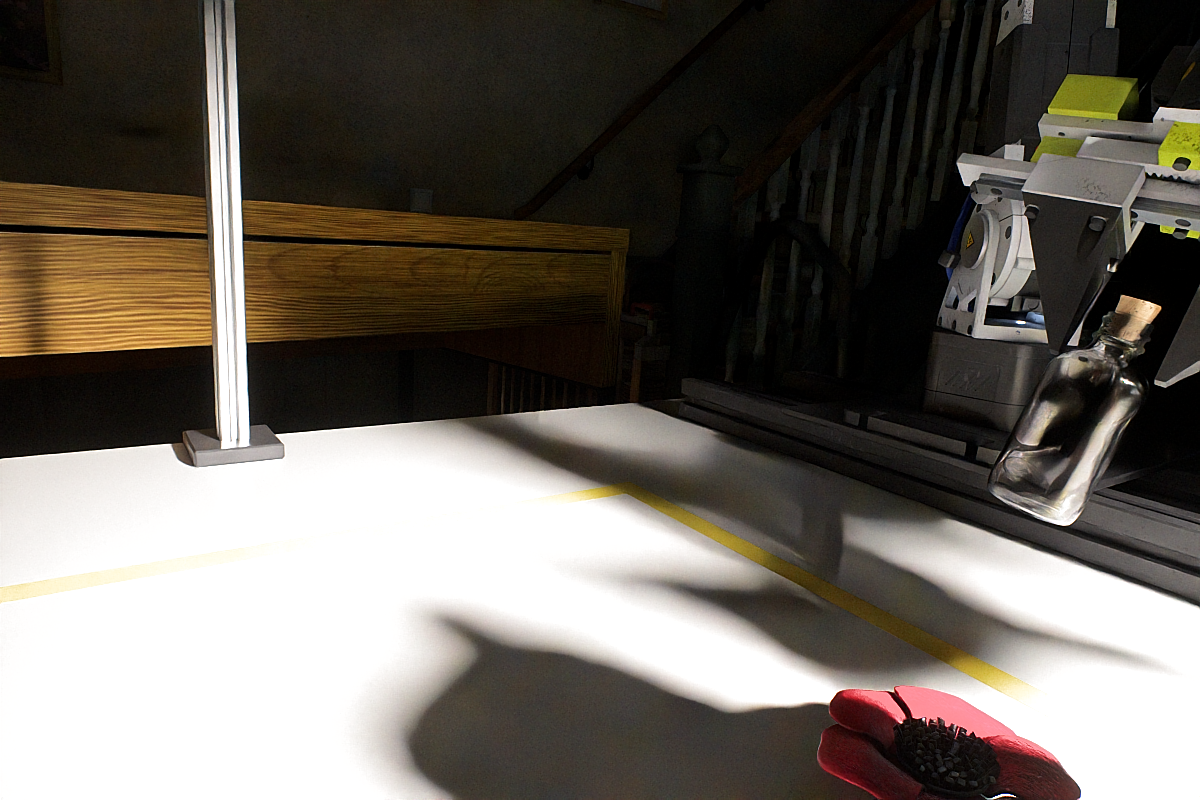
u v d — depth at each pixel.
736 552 0.452
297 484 0.513
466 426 0.688
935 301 2.527
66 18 2.002
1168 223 0.332
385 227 1.028
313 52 2.338
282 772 0.250
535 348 1.531
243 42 2.231
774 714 0.299
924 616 0.388
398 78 2.491
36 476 0.494
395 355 2.695
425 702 0.291
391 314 1.065
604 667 0.323
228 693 0.288
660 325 2.564
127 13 2.069
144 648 0.313
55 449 2.203
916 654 0.351
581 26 2.802
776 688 0.316
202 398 2.385
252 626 0.335
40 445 2.175
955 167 2.496
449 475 0.552
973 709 0.271
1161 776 0.278
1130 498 0.475
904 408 0.621
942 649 0.357
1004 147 0.538
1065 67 0.540
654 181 3.132
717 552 0.450
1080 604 0.415
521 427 0.698
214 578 0.376
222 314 0.536
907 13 2.165
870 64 2.119
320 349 1.529
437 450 0.610
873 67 2.136
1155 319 3.481
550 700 0.298
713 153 1.898
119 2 2.054
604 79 2.902
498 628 0.348
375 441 0.623
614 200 3.047
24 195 0.742
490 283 1.180
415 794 0.244
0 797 0.231
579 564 0.421
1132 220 0.345
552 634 0.346
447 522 0.465
